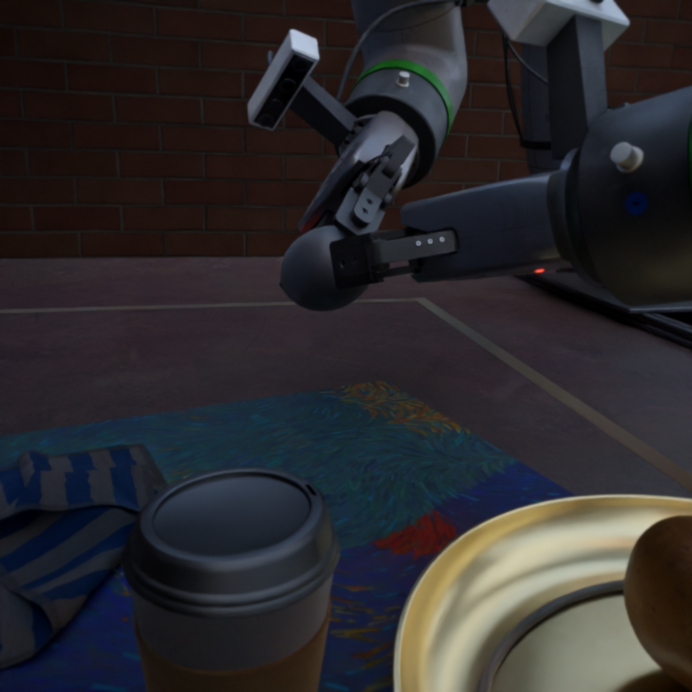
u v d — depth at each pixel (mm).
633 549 291
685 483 481
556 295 1081
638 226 306
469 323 895
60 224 1946
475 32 2096
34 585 340
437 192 2207
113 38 1850
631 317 916
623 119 321
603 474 491
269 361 717
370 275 426
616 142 314
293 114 2025
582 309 993
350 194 513
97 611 328
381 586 353
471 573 338
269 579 190
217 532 204
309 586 197
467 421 578
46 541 367
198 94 1944
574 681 288
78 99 1870
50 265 1197
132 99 1904
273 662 198
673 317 962
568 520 378
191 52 1909
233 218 2065
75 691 281
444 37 668
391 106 614
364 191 512
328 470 476
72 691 281
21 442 504
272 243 2116
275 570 190
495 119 2189
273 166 2052
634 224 307
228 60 1939
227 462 483
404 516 420
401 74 616
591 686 286
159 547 194
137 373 669
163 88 1916
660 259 308
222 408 579
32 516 386
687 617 251
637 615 278
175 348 751
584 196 321
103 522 378
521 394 644
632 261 316
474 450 514
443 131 652
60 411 572
